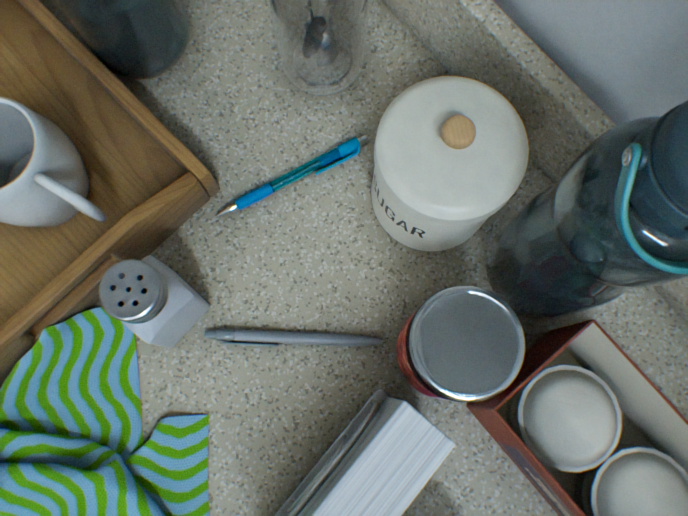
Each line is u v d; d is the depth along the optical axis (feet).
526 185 1.620
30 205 1.367
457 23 1.483
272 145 1.645
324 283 1.566
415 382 1.323
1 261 1.550
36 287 1.536
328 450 1.469
